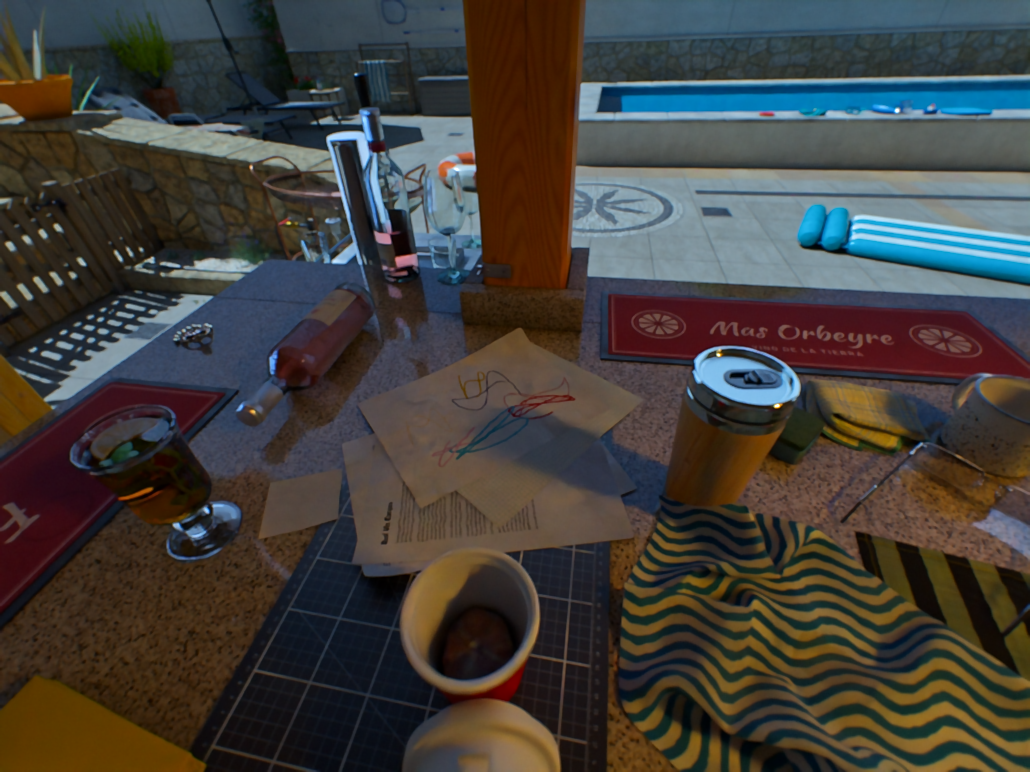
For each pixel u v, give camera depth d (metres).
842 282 2.774
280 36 9.952
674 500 0.446
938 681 0.329
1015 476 0.480
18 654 0.378
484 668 0.315
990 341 0.674
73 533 0.464
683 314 0.763
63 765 0.298
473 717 0.255
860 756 0.278
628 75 7.735
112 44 7.093
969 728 0.317
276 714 0.337
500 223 0.680
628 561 0.426
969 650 0.335
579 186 4.516
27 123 2.838
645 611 0.375
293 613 0.395
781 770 0.304
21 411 1.433
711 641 0.343
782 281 2.809
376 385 0.646
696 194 4.207
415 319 0.787
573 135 0.598
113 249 2.917
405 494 0.489
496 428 0.562
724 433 0.356
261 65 10.190
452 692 0.259
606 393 0.615
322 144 6.564
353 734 0.326
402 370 0.672
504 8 0.515
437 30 7.835
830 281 2.789
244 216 3.020
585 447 0.534
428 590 0.318
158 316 2.715
